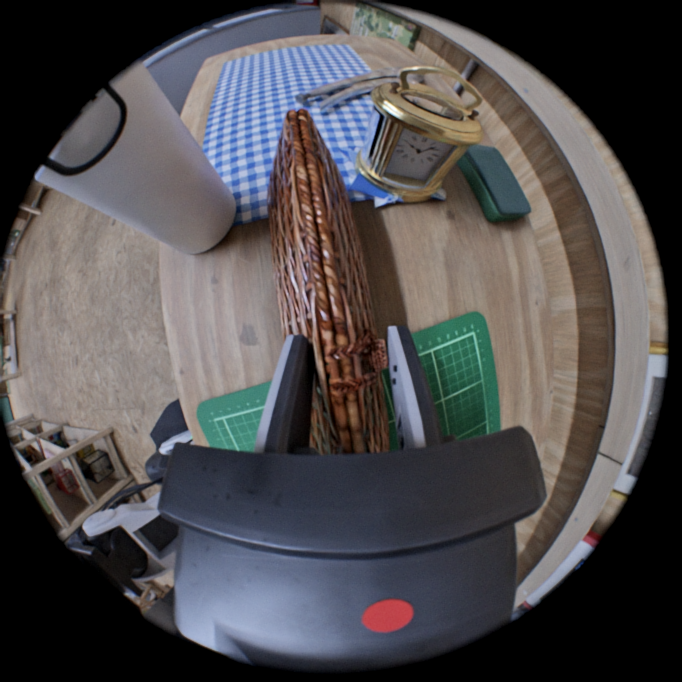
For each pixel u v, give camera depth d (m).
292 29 0.322
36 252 0.849
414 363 0.081
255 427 0.204
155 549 0.233
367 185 0.193
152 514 0.265
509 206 0.174
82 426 0.976
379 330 0.207
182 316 0.201
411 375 0.077
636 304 0.067
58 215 0.859
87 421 0.977
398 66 0.189
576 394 0.225
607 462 0.089
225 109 0.186
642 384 0.057
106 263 0.942
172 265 0.198
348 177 0.198
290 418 0.072
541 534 0.213
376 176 0.182
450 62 0.182
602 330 0.165
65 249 0.902
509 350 0.213
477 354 0.208
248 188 0.196
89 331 0.955
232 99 0.185
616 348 0.105
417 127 0.100
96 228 0.920
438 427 0.060
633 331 0.076
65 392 0.957
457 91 0.239
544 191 0.209
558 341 0.271
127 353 0.975
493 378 0.210
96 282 0.944
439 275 0.207
